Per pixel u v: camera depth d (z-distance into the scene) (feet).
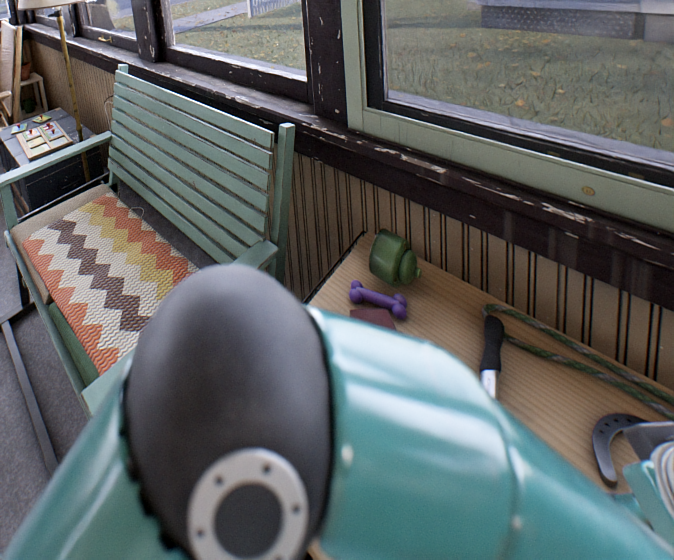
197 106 4.196
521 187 2.417
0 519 3.305
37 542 0.480
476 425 0.502
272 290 0.574
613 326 2.292
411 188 3.043
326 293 2.764
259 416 0.434
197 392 0.451
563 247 2.356
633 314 2.213
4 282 5.769
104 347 3.108
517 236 2.536
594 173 2.176
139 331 3.216
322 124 3.515
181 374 0.469
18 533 0.532
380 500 0.438
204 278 0.583
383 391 0.502
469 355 2.275
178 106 4.460
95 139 5.590
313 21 3.530
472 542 0.439
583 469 1.768
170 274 3.769
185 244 6.101
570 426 1.918
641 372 2.234
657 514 1.012
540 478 0.506
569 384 2.085
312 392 0.472
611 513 0.540
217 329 0.497
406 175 3.054
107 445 0.485
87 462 0.494
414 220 3.142
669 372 2.142
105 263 4.004
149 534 0.416
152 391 0.474
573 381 2.096
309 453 0.434
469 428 0.497
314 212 3.982
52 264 4.021
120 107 5.515
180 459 0.424
